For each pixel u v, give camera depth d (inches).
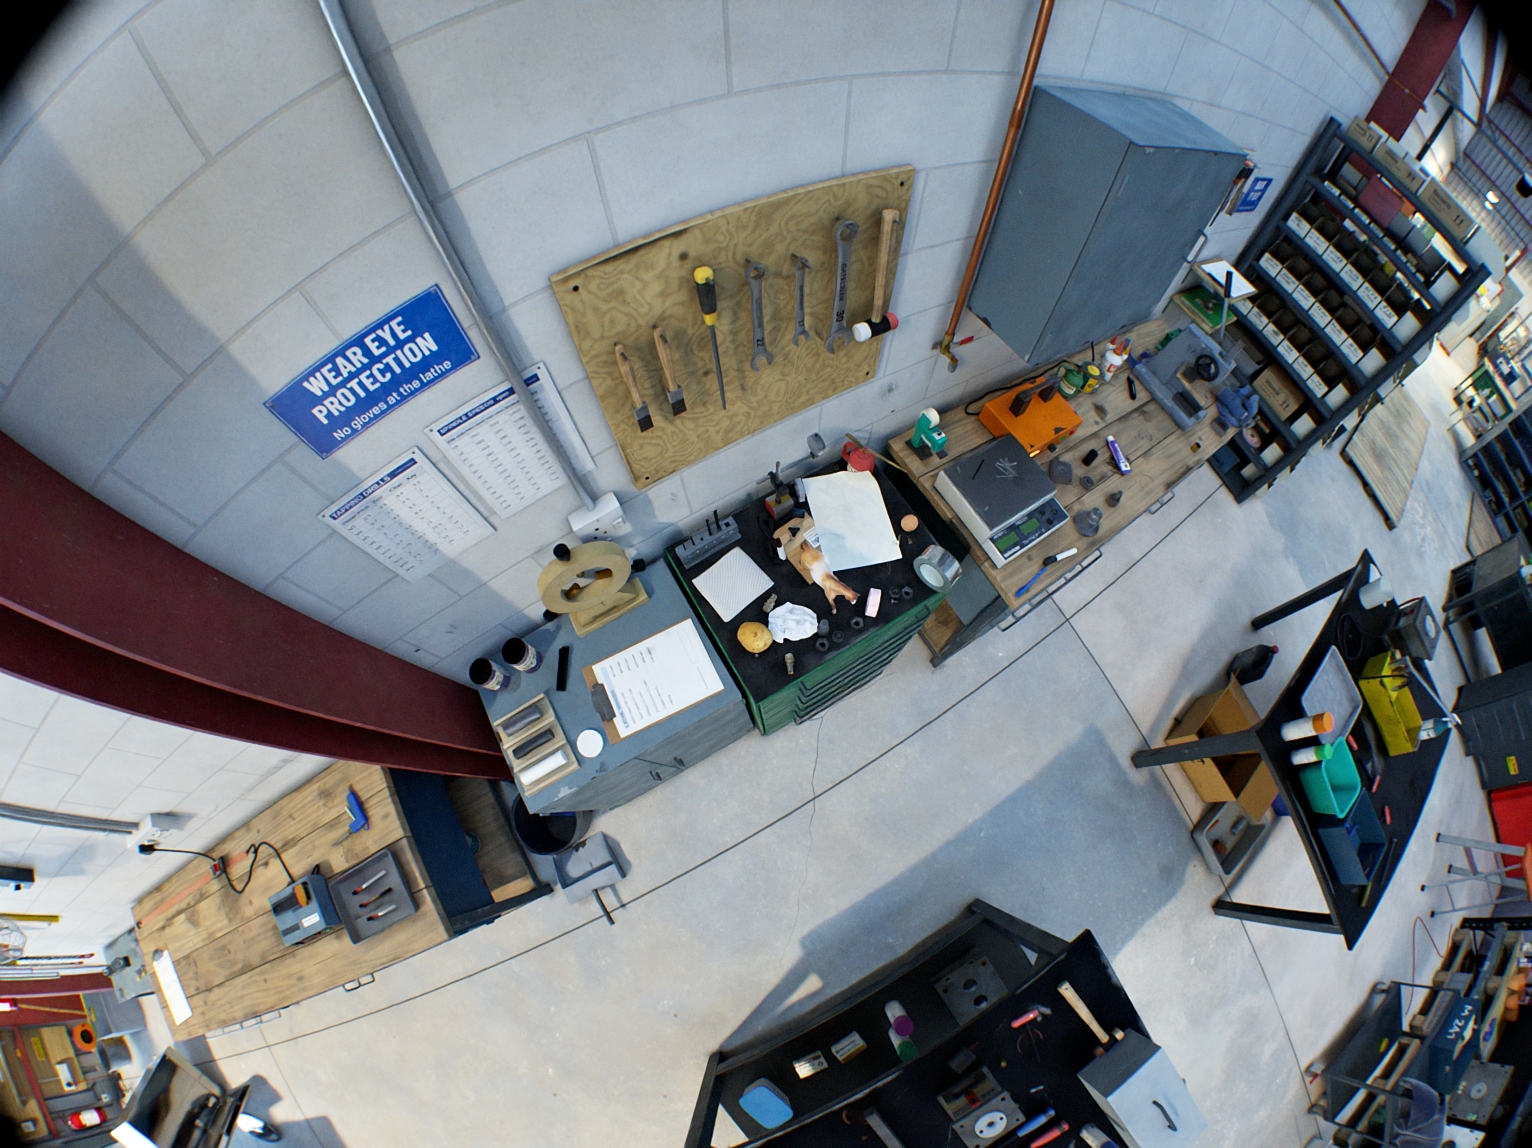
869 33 18.90
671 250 26.99
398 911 45.93
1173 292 70.47
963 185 32.76
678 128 20.72
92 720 20.78
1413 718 45.39
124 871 34.83
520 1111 61.86
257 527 24.33
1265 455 90.08
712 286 29.27
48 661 10.97
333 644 35.21
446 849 58.71
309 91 9.53
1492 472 97.11
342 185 13.93
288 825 48.47
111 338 10.07
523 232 21.68
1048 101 25.35
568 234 23.25
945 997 61.18
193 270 11.55
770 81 20.12
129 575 15.67
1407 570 95.42
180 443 16.65
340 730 37.93
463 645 51.00
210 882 44.25
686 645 54.96
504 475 35.66
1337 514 101.60
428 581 39.84
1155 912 72.73
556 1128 61.07
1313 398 70.27
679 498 51.97
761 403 44.80
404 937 44.92
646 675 53.92
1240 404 63.27
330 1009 65.33
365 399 23.67
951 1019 62.27
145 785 30.11
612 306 28.36
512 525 40.95
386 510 30.97
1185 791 80.13
